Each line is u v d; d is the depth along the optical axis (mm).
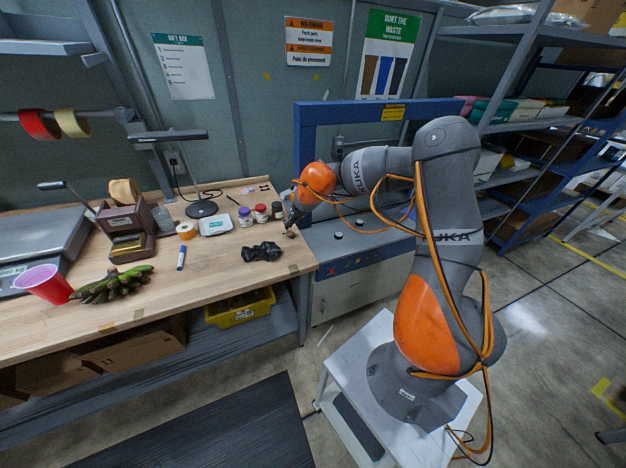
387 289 1653
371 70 1292
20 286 638
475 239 444
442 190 437
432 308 442
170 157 1113
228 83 1055
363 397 700
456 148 410
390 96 1446
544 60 1806
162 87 972
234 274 842
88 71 858
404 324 472
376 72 1311
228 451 1107
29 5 719
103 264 845
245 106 1147
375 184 588
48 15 745
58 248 766
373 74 1311
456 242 445
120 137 1021
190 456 1087
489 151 1455
